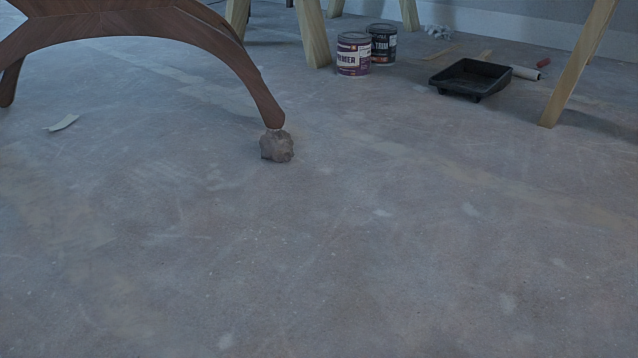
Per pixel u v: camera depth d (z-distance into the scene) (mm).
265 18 2339
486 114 1152
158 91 1359
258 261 664
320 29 1564
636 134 995
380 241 700
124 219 760
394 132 1072
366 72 1449
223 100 1281
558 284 575
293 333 533
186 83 1424
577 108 1162
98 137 1065
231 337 528
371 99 1273
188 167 934
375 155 969
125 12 938
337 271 639
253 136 1068
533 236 681
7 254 658
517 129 1059
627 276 570
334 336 527
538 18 1790
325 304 579
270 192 844
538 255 637
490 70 1415
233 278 630
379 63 1559
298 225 747
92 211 780
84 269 636
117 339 518
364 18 2308
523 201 776
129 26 948
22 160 950
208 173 911
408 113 1175
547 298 553
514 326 516
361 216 765
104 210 784
